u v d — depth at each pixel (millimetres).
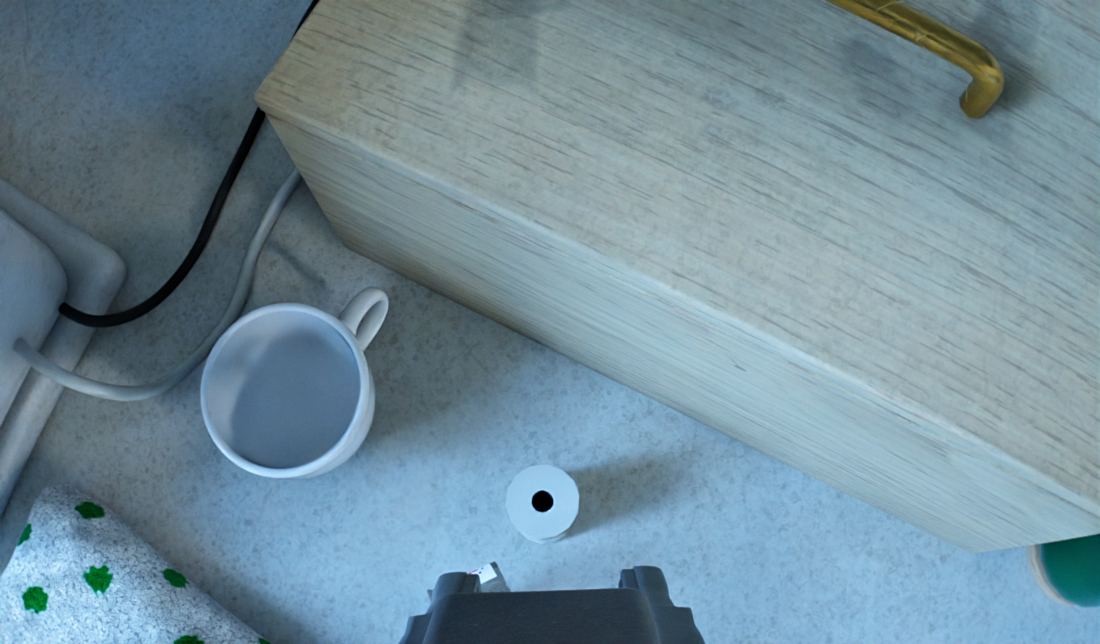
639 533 362
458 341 383
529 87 270
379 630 351
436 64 272
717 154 264
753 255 255
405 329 384
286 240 395
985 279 253
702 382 317
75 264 363
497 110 268
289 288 389
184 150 408
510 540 361
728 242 256
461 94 269
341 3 279
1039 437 241
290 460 354
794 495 365
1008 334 249
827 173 262
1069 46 277
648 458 370
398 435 372
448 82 270
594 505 365
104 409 375
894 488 322
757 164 263
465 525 363
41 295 327
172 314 386
